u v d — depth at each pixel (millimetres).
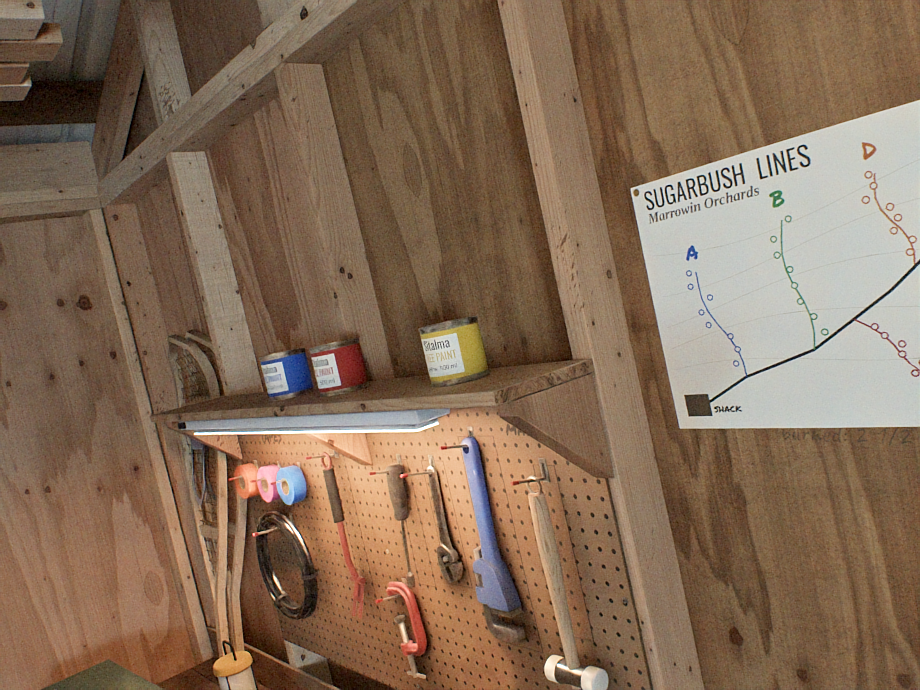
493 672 1344
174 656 2480
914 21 750
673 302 1025
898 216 801
